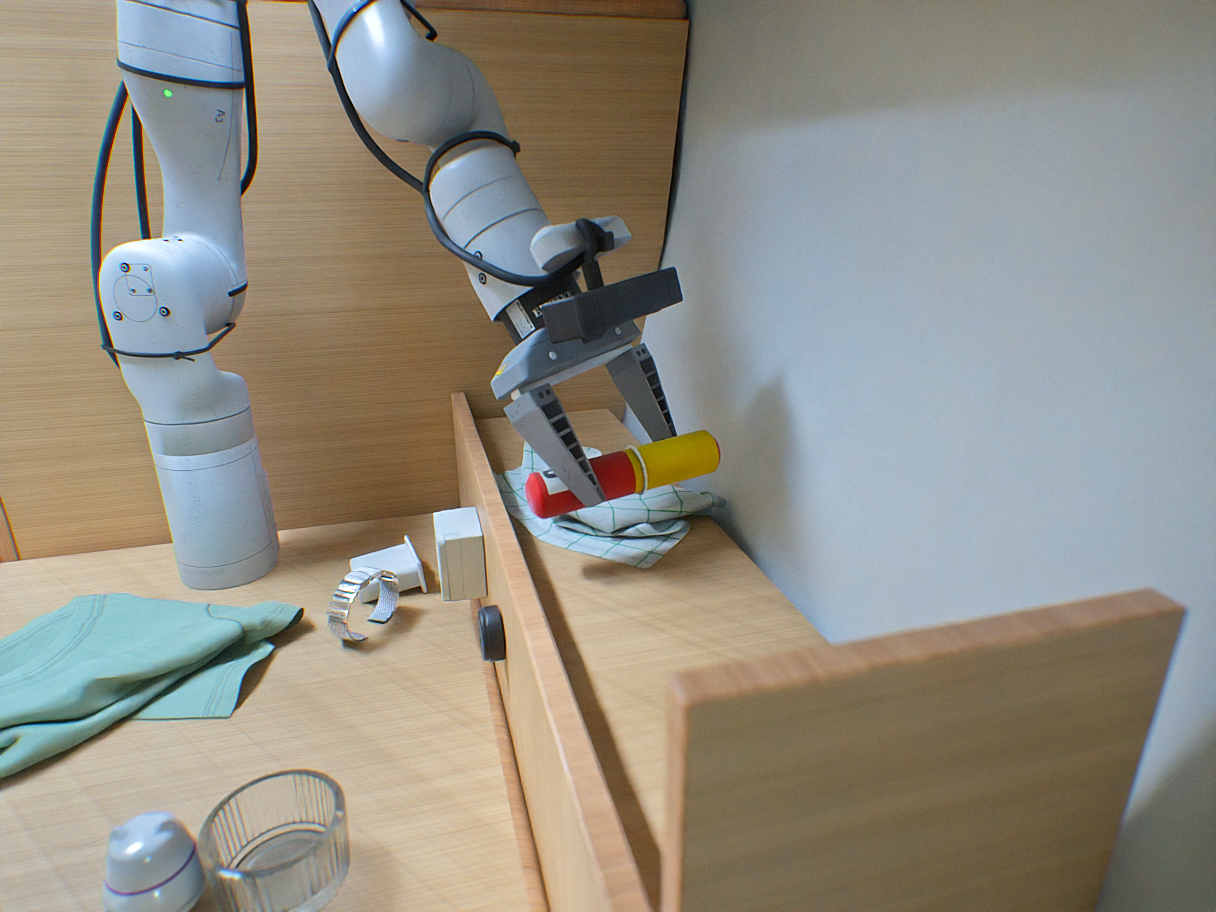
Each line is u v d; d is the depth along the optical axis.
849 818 0.238
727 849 0.228
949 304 0.430
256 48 0.718
